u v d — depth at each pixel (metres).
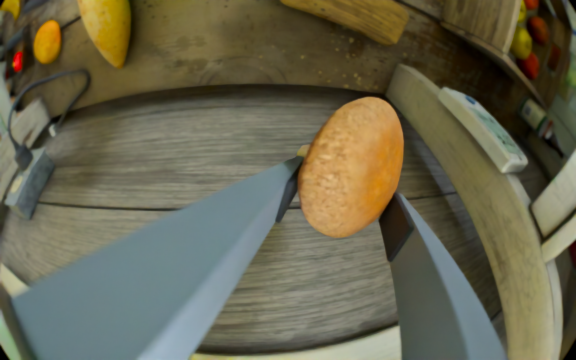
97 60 0.185
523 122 0.364
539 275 0.055
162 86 0.253
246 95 0.316
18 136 0.121
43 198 0.141
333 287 0.142
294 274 0.147
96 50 0.173
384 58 0.258
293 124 0.272
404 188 0.216
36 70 0.127
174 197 0.180
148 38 0.192
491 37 0.118
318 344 0.112
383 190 0.075
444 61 0.252
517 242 0.091
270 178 0.065
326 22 0.216
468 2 0.125
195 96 0.307
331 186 0.066
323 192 0.067
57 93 0.187
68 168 0.182
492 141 0.116
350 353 0.096
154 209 0.172
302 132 0.262
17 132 0.117
